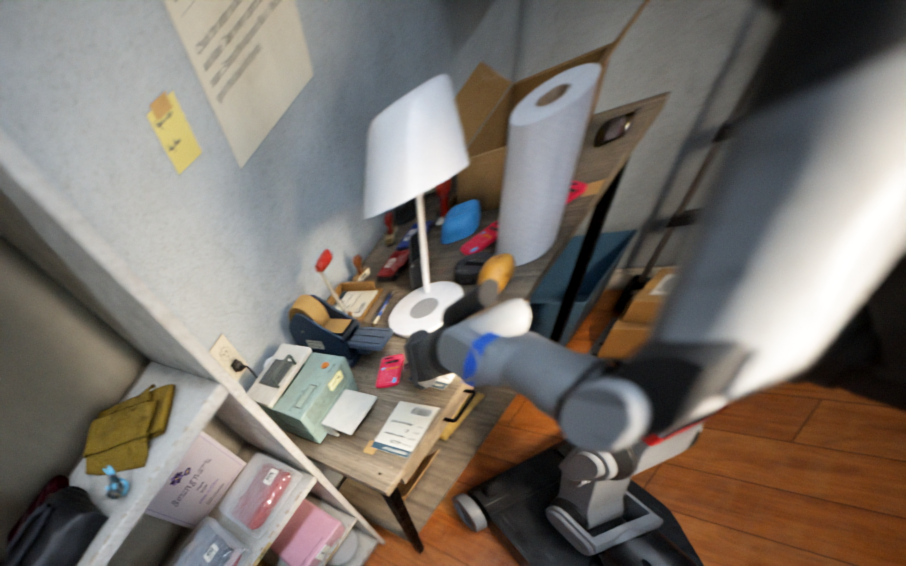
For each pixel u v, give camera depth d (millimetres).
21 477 593
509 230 608
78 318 537
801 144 142
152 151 523
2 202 307
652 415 239
